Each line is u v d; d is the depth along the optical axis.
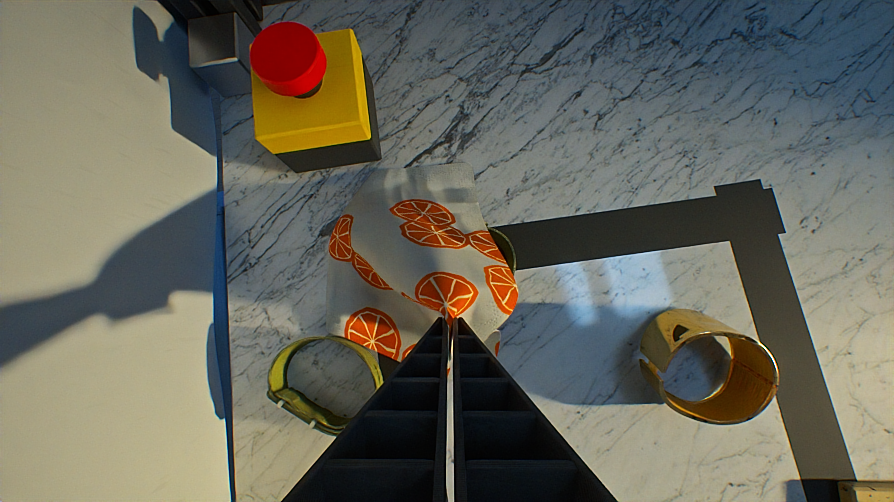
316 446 0.231
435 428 0.080
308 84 0.195
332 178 0.262
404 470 0.064
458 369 0.101
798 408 0.225
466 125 0.266
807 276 0.239
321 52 0.194
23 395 0.134
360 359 0.240
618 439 0.226
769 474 0.220
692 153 0.256
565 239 0.248
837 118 0.257
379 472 0.064
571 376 0.233
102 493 0.154
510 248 0.230
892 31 0.266
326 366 0.240
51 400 0.143
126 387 0.175
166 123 0.223
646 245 0.246
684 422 0.226
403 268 0.165
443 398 0.086
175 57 0.246
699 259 0.243
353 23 0.284
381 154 0.264
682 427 0.226
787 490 0.218
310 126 0.211
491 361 0.108
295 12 0.287
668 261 0.244
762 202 0.248
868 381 0.226
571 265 0.245
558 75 0.270
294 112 0.213
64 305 0.155
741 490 0.219
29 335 0.140
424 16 0.283
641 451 0.224
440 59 0.276
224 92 0.270
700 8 0.275
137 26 0.217
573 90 0.267
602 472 0.223
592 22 0.277
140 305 0.192
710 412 0.213
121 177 0.188
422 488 0.065
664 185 0.253
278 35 0.193
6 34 0.144
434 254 0.169
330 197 0.260
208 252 0.249
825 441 0.221
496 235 0.236
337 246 0.227
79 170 0.167
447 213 0.231
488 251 0.192
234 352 0.243
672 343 0.202
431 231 0.195
